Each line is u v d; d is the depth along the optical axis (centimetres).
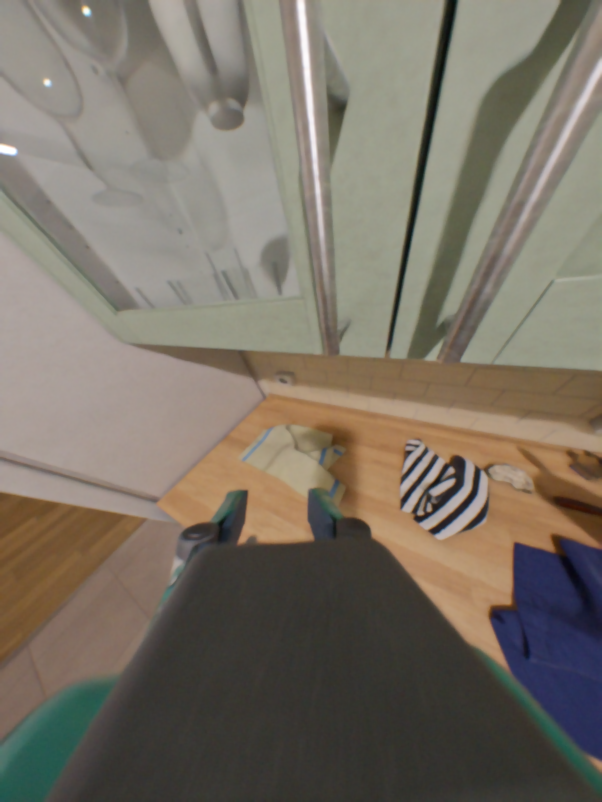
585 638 26.2
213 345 27.0
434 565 36.2
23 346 31.0
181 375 55.0
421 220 10.0
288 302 16.9
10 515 142.3
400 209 10.0
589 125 5.0
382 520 43.5
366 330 16.0
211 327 24.0
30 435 33.5
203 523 8.2
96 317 35.4
